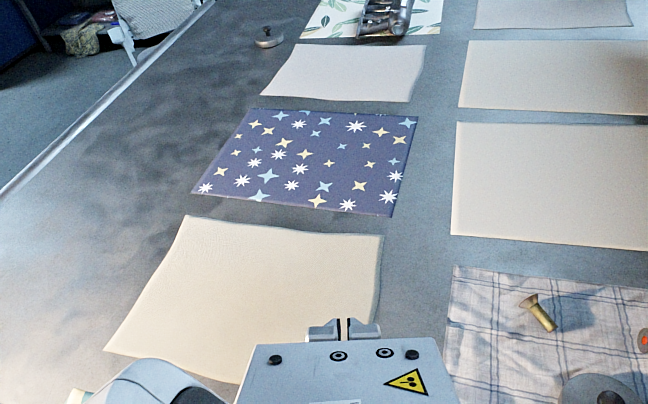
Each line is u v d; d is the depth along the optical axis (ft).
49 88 11.783
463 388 1.799
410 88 3.453
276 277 2.339
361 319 2.090
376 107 3.341
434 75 3.544
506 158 2.731
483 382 1.804
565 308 1.979
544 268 2.145
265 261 2.428
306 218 2.620
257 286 2.316
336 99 3.497
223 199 2.851
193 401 0.286
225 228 2.655
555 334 1.901
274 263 2.409
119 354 2.152
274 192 2.822
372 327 0.742
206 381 1.988
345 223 2.546
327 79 3.741
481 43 3.795
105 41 13.605
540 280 2.096
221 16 5.142
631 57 3.312
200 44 4.658
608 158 2.603
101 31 12.495
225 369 2.012
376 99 3.413
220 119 3.545
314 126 3.279
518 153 2.747
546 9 4.064
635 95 2.984
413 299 2.130
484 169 2.690
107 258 2.627
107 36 13.883
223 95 3.814
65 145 3.679
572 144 2.733
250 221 2.672
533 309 1.935
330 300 2.190
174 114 3.707
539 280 2.097
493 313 2.012
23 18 12.966
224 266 2.446
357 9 4.702
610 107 2.933
